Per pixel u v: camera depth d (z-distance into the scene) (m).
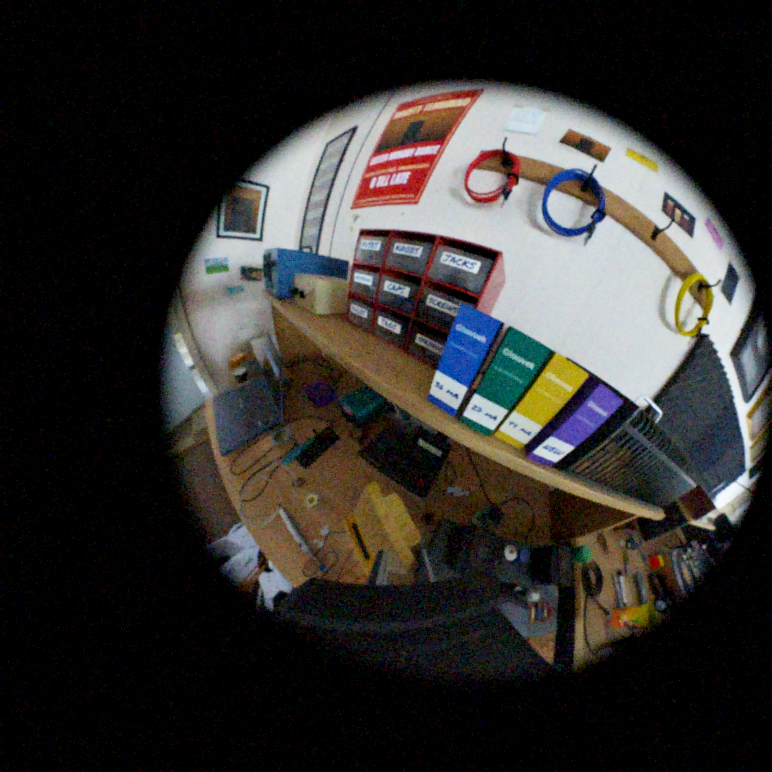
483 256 0.169
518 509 0.423
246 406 0.224
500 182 0.193
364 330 0.254
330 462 0.311
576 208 0.176
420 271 0.200
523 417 0.143
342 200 0.276
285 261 0.172
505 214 0.238
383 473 0.317
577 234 0.189
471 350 0.126
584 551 0.204
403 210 0.282
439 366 0.145
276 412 0.292
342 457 0.343
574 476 0.149
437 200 0.252
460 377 0.141
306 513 0.183
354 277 0.217
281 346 0.385
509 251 0.284
